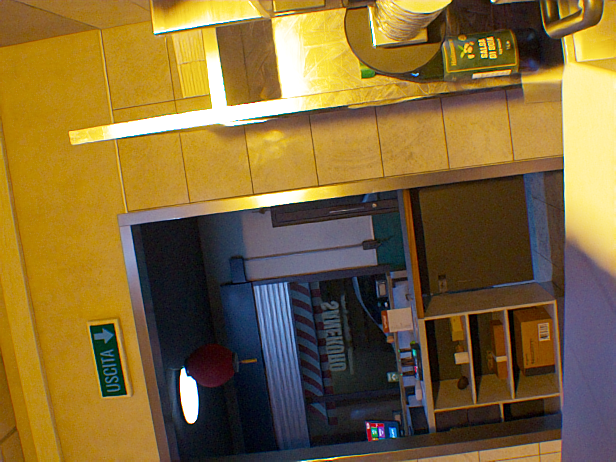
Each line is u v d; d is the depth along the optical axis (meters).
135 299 3.389
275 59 2.027
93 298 3.409
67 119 3.315
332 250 9.147
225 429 9.247
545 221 5.572
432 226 5.586
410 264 5.142
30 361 3.413
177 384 7.313
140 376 3.441
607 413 0.083
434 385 5.680
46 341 3.448
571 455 0.103
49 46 3.279
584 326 0.090
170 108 3.280
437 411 5.217
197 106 3.272
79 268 3.395
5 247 3.353
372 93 1.619
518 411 5.753
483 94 3.196
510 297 5.316
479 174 3.234
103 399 3.416
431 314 5.186
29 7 2.503
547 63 1.319
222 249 9.259
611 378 0.081
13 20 2.716
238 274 9.217
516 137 3.210
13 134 3.337
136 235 3.421
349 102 1.624
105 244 3.374
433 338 5.720
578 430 0.098
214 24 0.764
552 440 3.361
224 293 9.215
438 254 5.609
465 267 5.609
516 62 1.349
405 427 9.026
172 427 3.575
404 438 3.525
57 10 2.663
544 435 3.360
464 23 1.986
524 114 3.196
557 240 5.282
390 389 9.477
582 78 0.078
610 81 0.069
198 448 7.804
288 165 3.281
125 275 3.387
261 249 9.231
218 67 1.632
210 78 1.636
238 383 9.346
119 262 3.381
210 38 1.626
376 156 3.255
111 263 3.384
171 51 3.249
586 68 0.076
